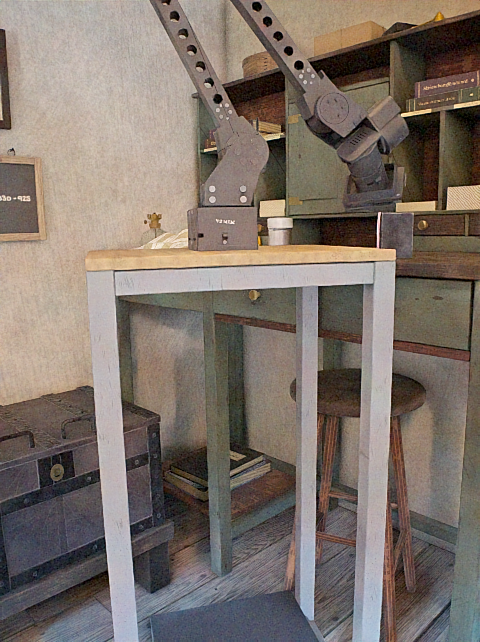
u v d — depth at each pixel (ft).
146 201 6.221
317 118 2.742
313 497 3.725
